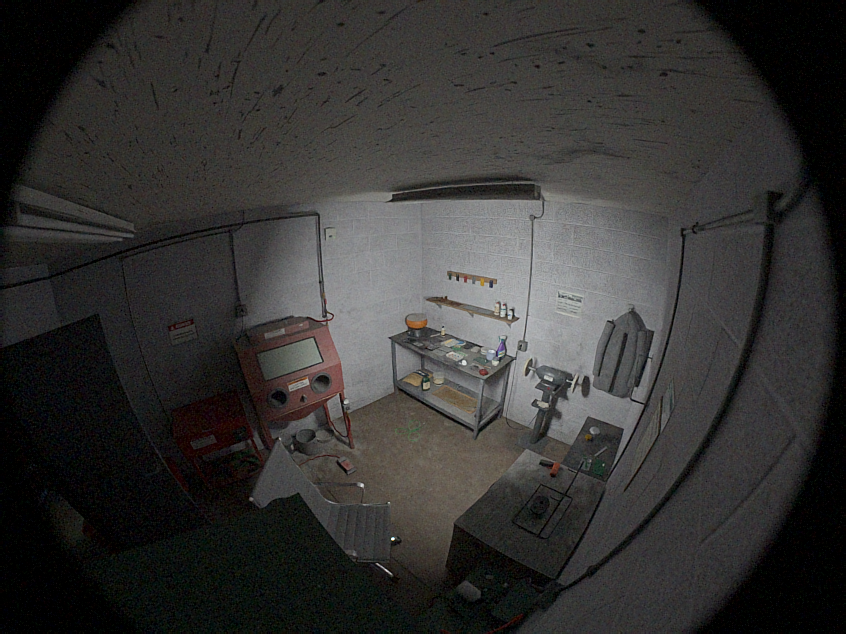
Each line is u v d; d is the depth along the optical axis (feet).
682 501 0.729
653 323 5.940
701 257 1.711
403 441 9.916
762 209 0.383
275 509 1.619
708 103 0.461
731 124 0.468
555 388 8.174
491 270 10.019
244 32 0.463
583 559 1.991
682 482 0.872
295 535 1.422
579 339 8.014
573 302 7.923
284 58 0.754
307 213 8.422
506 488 4.479
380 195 8.067
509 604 2.107
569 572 2.094
